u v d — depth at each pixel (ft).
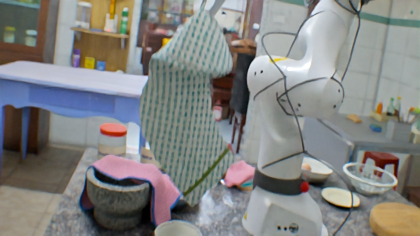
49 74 7.866
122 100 7.713
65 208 2.704
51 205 7.578
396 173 10.300
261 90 2.936
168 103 1.439
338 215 3.479
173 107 1.446
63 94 7.407
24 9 10.101
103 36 10.741
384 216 3.325
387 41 12.797
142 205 2.627
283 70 2.848
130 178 2.676
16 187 7.884
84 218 2.640
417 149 7.949
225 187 3.674
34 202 7.509
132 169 2.789
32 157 9.546
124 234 2.567
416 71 11.100
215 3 1.432
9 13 10.011
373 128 8.398
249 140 12.239
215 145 1.557
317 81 2.663
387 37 12.823
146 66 22.831
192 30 1.353
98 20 10.649
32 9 10.155
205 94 1.497
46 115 10.295
